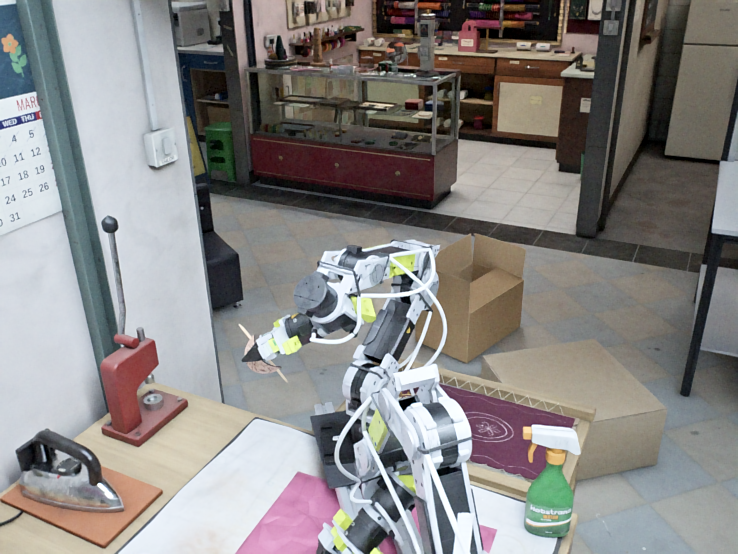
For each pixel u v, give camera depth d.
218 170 6.061
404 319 1.394
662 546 2.290
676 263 4.217
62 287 1.511
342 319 1.209
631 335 3.481
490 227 4.783
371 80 4.874
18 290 1.413
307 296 1.148
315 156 5.333
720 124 5.800
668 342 3.416
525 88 6.309
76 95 1.453
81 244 1.531
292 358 3.348
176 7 6.454
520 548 1.258
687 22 5.612
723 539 2.312
